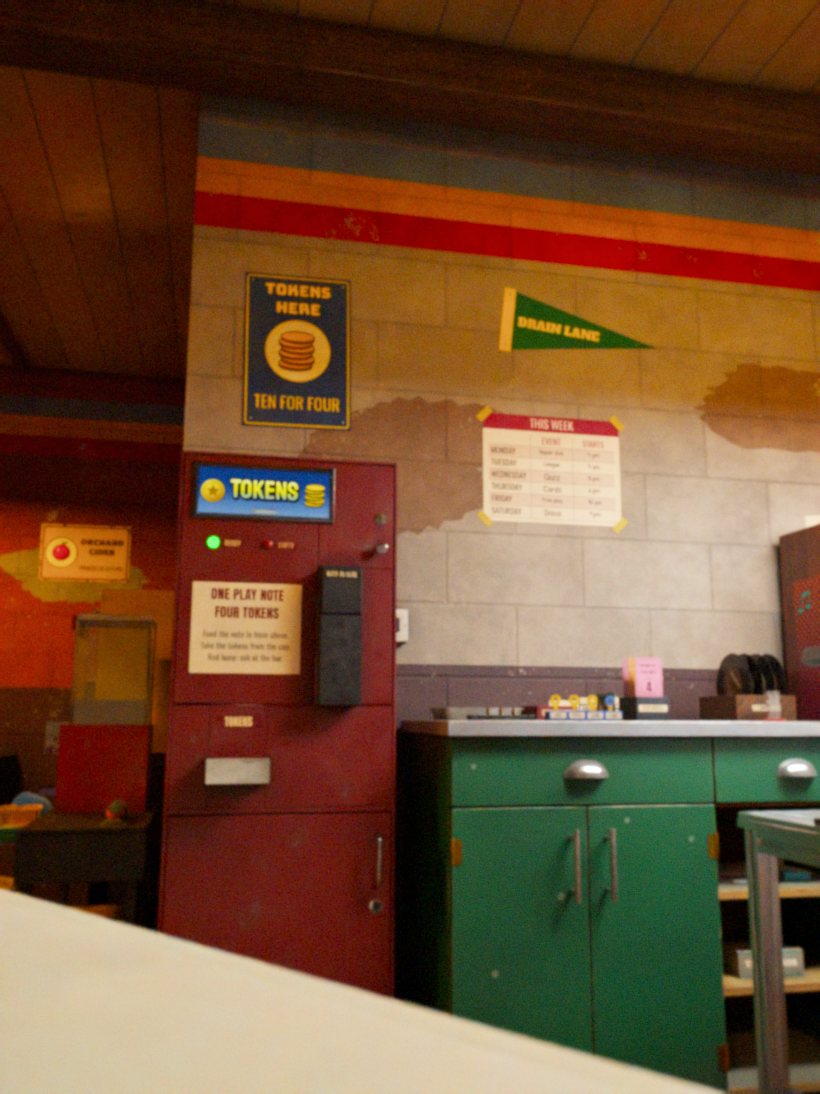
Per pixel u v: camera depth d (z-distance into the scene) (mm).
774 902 1868
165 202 3483
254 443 2620
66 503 5058
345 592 2131
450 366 2781
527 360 2836
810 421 3005
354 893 2076
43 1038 427
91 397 5181
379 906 2081
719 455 2917
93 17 2430
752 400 2974
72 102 2918
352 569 2143
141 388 5246
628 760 2145
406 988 2400
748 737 2216
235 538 2153
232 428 2614
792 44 2652
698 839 2147
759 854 1878
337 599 2124
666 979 2078
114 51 2474
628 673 2301
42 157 3206
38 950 587
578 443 2823
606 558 2781
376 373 2729
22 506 5009
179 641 2089
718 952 2112
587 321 2898
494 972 2004
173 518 5162
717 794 2175
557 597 2728
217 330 2653
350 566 2146
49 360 5036
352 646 2113
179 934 1988
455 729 2047
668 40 2639
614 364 2894
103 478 5121
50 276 4074
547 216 2933
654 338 2939
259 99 2663
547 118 2742
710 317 2994
